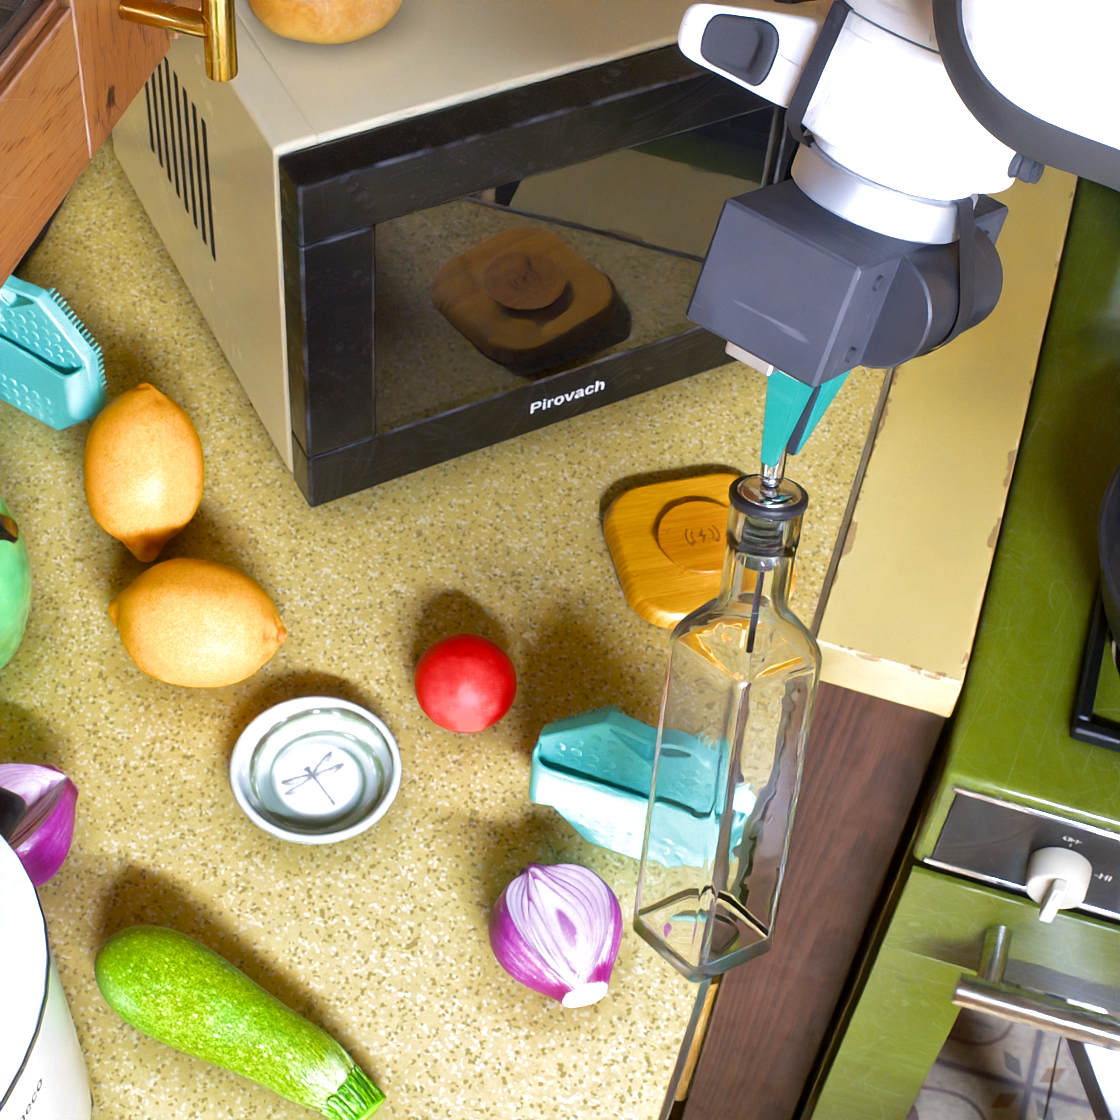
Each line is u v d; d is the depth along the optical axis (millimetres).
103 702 1221
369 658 1252
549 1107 1085
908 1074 1562
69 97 721
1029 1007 1330
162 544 1273
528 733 1227
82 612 1260
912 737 1357
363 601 1278
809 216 738
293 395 1243
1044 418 1458
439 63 1160
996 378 1427
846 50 718
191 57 1202
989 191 735
